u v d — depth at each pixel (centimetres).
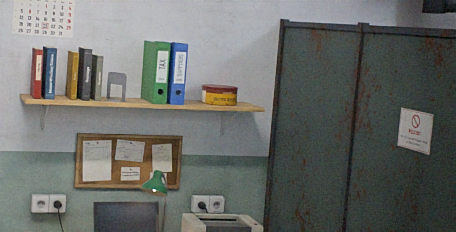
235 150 427.9
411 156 312.3
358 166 348.2
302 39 402.3
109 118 409.3
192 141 421.5
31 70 391.1
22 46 394.3
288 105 414.7
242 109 398.9
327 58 377.2
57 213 409.1
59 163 406.1
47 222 408.5
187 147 421.3
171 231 425.0
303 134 397.6
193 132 421.0
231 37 419.4
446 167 292.5
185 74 389.7
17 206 403.8
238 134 427.1
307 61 396.3
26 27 393.5
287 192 412.7
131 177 414.6
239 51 421.4
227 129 425.3
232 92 401.2
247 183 431.9
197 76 417.7
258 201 434.7
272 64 426.7
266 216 432.7
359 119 348.5
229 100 400.8
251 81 425.1
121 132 411.8
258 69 425.2
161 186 391.1
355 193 349.9
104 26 402.7
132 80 409.7
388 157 326.9
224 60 420.1
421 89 307.7
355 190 350.0
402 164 317.7
